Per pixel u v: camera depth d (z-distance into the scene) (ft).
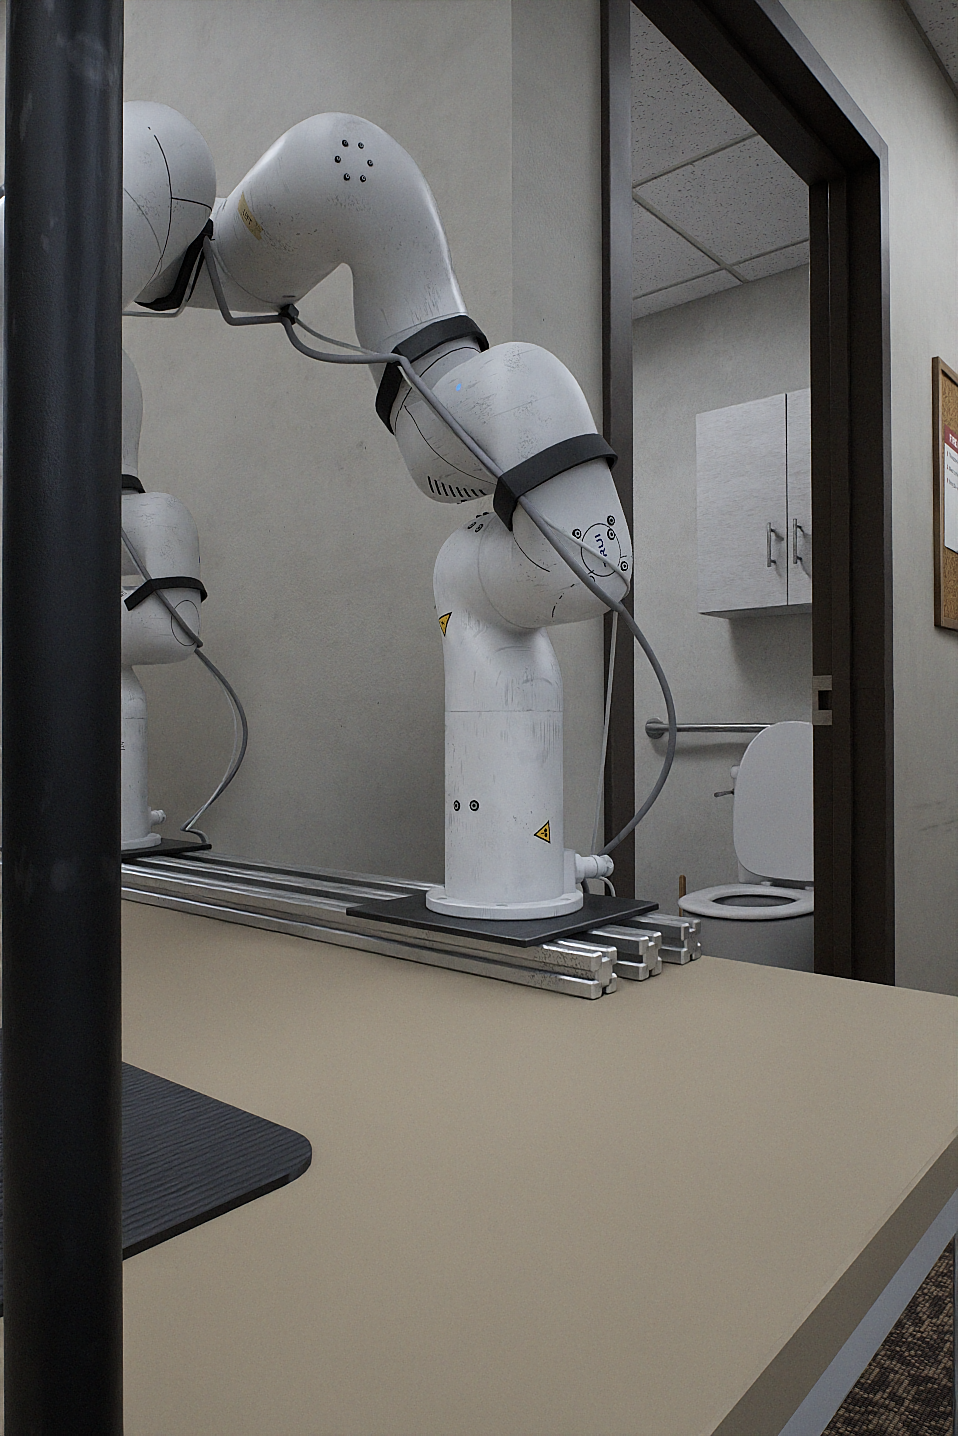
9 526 0.493
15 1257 0.488
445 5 3.583
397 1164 1.290
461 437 2.145
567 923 2.295
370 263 2.192
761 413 9.907
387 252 2.179
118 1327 0.512
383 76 3.804
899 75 6.546
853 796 6.217
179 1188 1.194
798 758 9.551
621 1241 1.094
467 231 3.504
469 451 2.160
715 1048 1.754
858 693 6.199
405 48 3.723
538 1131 1.395
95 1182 0.497
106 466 0.506
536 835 2.402
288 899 2.739
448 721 2.482
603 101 3.782
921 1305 5.025
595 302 3.749
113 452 0.512
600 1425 0.803
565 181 3.606
